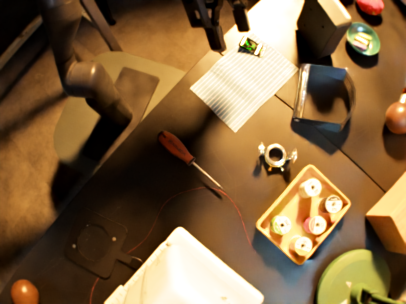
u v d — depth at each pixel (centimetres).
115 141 97.6
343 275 42.3
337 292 41.8
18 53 145.6
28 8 152.7
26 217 126.0
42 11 52.0
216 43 38.1
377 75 51.6
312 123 49.4
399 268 43.8
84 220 49.5
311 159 49.3
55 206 126.1
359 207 47.0
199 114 52.2
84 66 67.6
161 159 51.1
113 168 51.3
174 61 136.3
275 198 48.4
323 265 45.5
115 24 143.4
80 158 98.4
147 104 99.5
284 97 51.8
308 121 49.0
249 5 140.4
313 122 48.8
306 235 46.5
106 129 98.7
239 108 51.8
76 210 50.2
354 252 43.6
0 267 121.5
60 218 50.1
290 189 48.2
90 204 50.3
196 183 49.8
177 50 137.4
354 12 54.9
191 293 19.9
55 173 129.3
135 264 47.3
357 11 54.9
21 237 124.1
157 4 144.2
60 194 127.1
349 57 52.7
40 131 134.2
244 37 53.6
